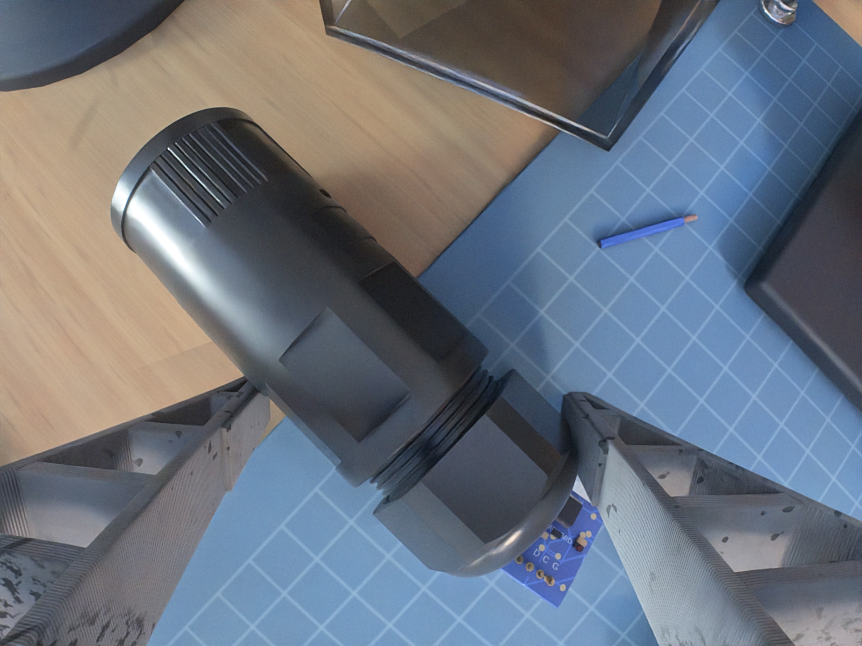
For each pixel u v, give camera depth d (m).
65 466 0.060
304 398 0.080
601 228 0.119
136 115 0.119
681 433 0.113
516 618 0.105
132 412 0.109
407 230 0.119
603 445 0.079
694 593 0.051
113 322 0.111
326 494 0.106
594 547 0.108
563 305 0.116
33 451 0.106
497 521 0.076
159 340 0.111
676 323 0.117
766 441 0.114
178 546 0.062
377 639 0.102
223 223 0.080
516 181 0.120
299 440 0.108
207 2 0.125
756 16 0.133
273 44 0.124
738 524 0.062
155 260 0.086
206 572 0.102
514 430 0.079
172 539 0.060
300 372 0.080
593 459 0.083
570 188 0.120
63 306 0.111
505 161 0.123
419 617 0.104
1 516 0.056
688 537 0.054
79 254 0.113
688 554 0.053
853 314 0.108
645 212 0.121
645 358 0.115
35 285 0.111
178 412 0.082
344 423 0.079
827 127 0.129
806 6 0.135
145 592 0.053
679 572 0.055
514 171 0.122
